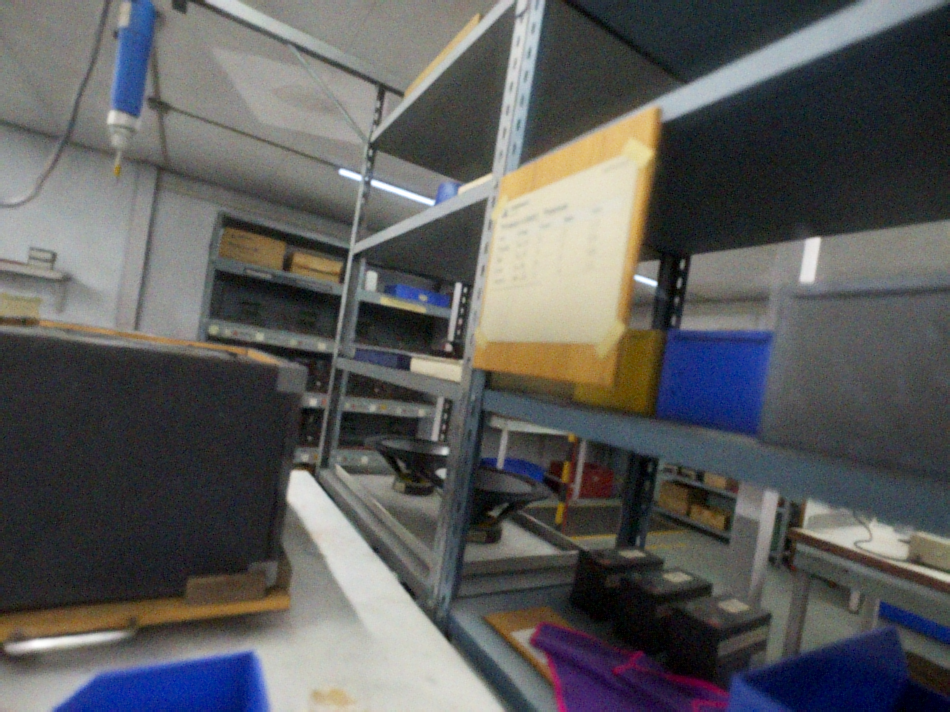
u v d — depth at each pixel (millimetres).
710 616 664
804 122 483
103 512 552
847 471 339
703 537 4466
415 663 645
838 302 412
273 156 3005
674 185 670
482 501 990
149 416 567
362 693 573
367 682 593
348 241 4308
